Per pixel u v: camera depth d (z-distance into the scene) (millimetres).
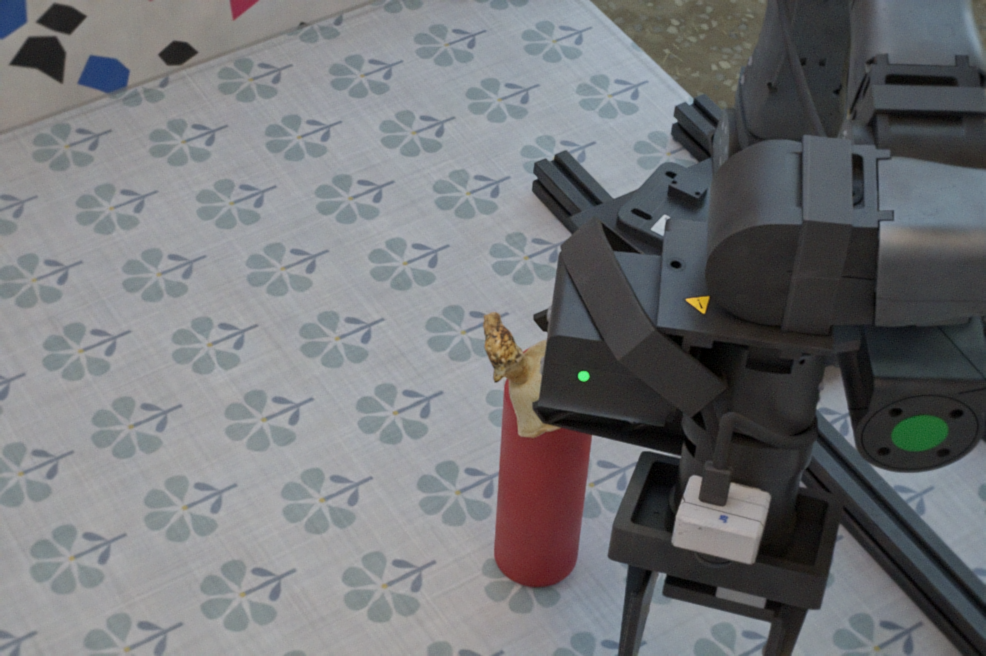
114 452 1270
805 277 808
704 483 835
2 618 1179
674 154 1492
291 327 1352
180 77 1526
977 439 910
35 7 1412
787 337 831
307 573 1212
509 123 1507
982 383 885
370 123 1500
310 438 1286
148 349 1332
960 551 1247
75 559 1211
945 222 786
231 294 1371
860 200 807
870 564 1237
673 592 905
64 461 1263
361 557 1222
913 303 802
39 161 1454
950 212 790
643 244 1371
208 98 1511
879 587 1225
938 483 1284
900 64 899
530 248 1415
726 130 1263
